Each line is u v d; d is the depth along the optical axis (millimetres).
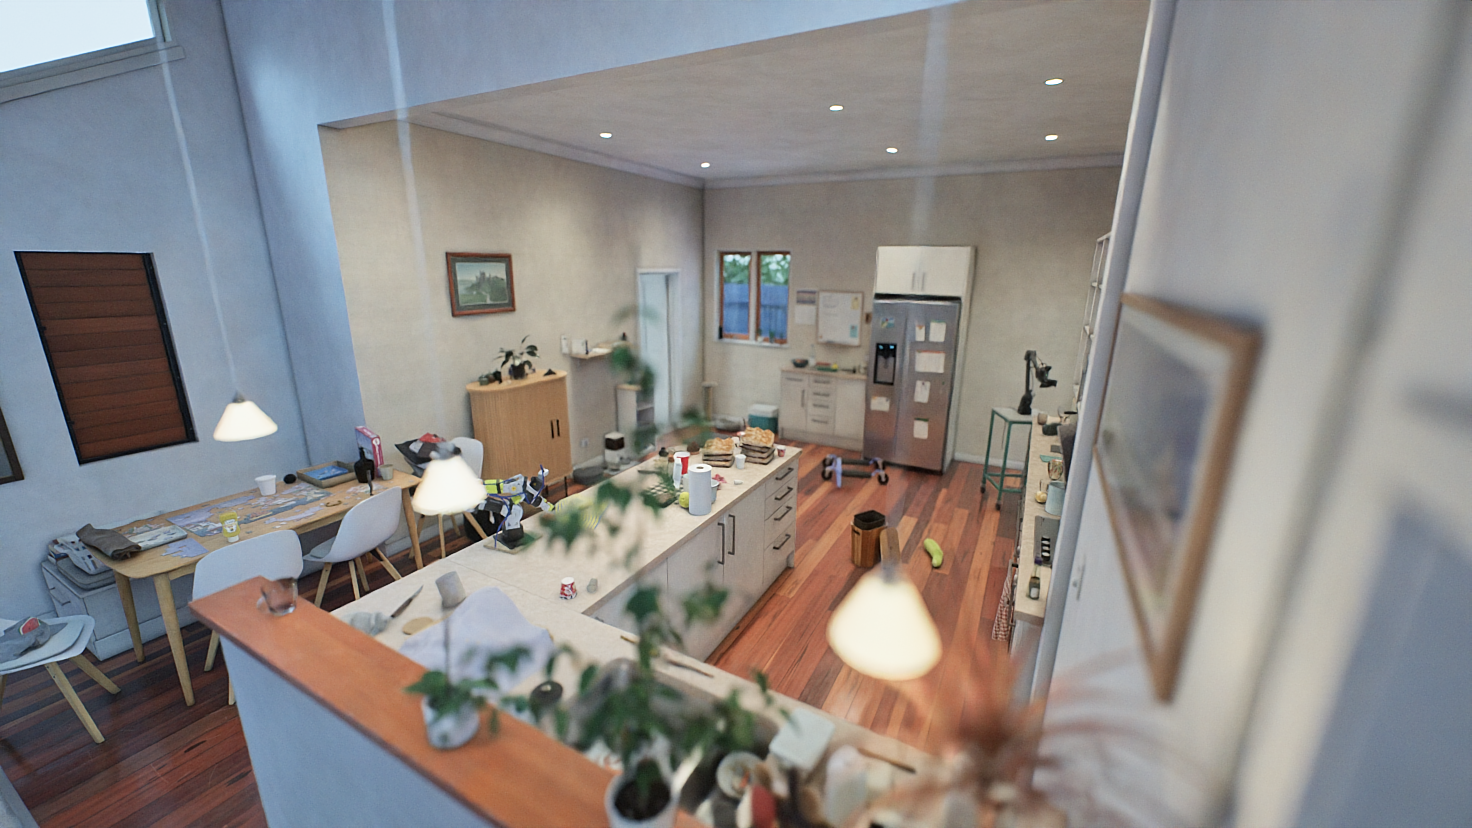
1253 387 633
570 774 1217
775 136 4930
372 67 3260
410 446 4078
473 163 4646
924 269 5989
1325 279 507
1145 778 813
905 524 5120
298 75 3619
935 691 3117
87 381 3603
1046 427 4500
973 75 3279
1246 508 603
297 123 3741
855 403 6940
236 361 4200
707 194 7677
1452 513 301
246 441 4319
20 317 3283
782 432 7580
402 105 3208
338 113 3507
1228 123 889
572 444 6107
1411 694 359
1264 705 502
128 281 3707
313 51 3491
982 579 4239
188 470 4040
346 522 3294
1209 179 952
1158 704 804
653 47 2378
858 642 674
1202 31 1183
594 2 2467
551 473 5273
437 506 1050
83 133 3402
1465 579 336
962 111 4045
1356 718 377
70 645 2647
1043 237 5912
